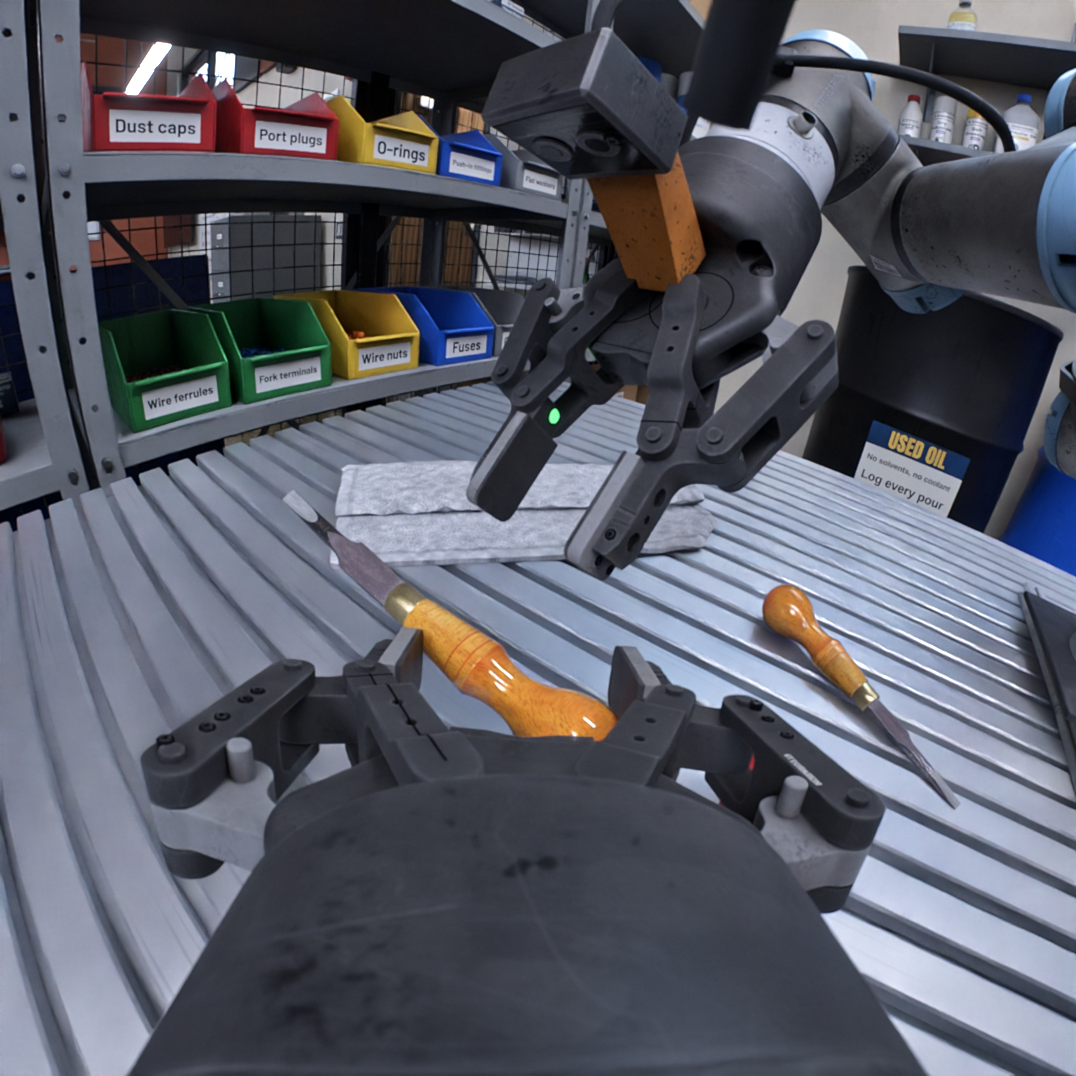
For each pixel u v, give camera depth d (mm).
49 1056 73
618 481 153
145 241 4970
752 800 102
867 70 133
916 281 209
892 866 171
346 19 571
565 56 94
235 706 93
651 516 156
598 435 600
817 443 1194
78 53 252
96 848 134
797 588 295
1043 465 904
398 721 90
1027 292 130
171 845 66
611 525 153
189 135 381
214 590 299
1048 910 130
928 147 900
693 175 151
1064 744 211
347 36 635
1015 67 724
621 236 157
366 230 1017
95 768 162
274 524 358
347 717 119
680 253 152
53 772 160
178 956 112
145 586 273
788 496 508
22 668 194
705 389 176
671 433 148
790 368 134
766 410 134
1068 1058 82
